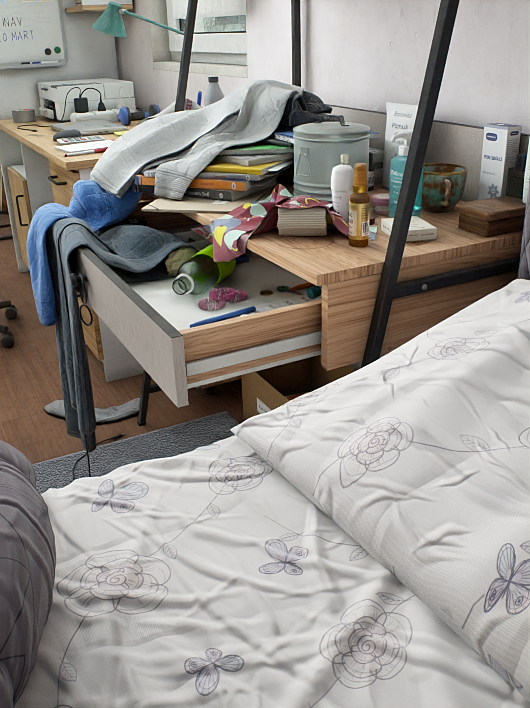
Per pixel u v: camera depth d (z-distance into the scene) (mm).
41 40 3208
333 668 595
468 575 606
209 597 677
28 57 3209
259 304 1378
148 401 2292
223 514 798
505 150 1312
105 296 1303
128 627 648
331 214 1267
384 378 862
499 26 1346
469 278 1208
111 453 2003
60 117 2985
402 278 1162
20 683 493
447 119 1531
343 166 1319
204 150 1576
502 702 564
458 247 1196
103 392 2357
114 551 745
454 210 1428
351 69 1796
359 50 1749
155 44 3005
